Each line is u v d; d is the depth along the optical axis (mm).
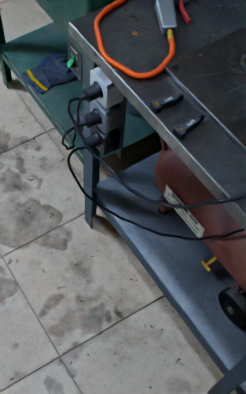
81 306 1656
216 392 1427
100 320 1629
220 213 1308
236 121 895
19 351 1595
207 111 914
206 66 964
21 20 2367
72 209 1841
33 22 2355
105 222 1806
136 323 1617
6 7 2419
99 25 1057
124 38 1033
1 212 1853
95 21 1049
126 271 1707
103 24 1058
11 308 1668
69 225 1809
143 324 1613
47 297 1679
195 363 1544
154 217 1591
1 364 1579
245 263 1268
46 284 1702
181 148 895
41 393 1528
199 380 1518
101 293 1674
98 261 1732
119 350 1577
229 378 1290
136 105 971
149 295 1660
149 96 952
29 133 2029
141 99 949
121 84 986
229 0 1070
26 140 2012
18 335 1621
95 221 1810
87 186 1597
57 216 1830
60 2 1266
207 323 1414
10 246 1782
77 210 1837
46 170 1934
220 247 1324
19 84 2165
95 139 1267
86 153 1457
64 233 1794
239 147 881
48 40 1990
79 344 1595
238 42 991
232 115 902
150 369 1543
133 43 1024
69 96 1838
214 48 987
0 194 1893
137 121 1761
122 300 1657
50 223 1818
